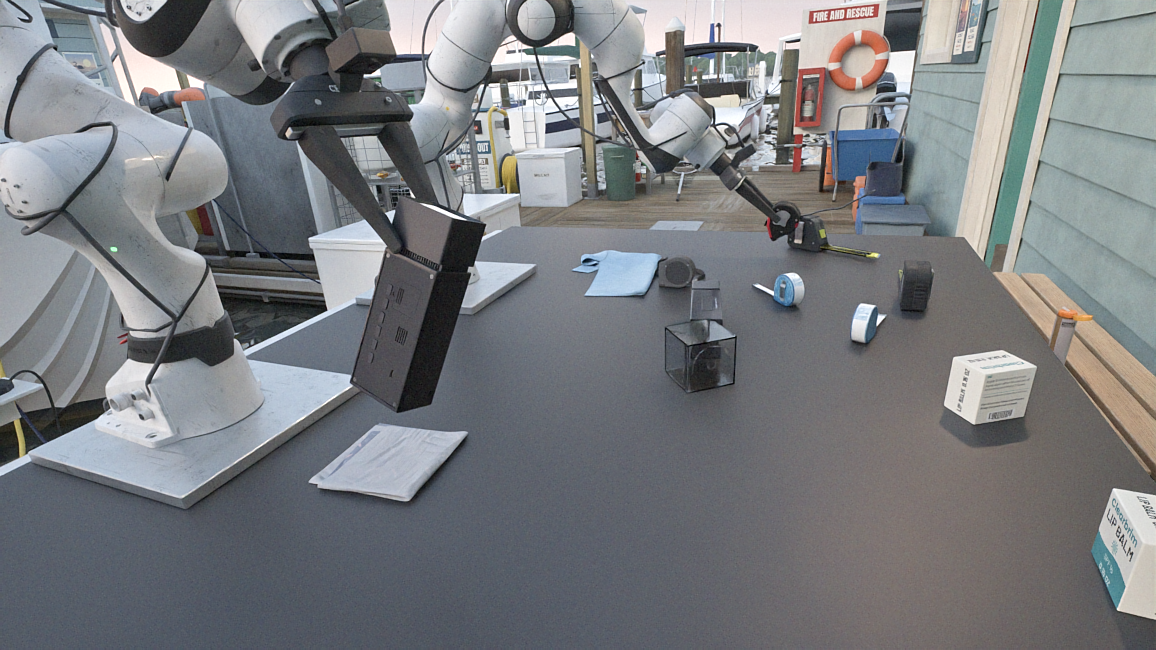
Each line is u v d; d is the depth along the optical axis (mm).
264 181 4391
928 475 634
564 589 524
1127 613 463
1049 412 729
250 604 532
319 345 1100
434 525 614
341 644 486
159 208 718
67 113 695
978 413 709
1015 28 2842
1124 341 1567
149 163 690
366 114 548
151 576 574
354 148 4381
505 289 1311
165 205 725
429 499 654
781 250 1476
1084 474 618
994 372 691
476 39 1104
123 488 706
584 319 1130
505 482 673
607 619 491
